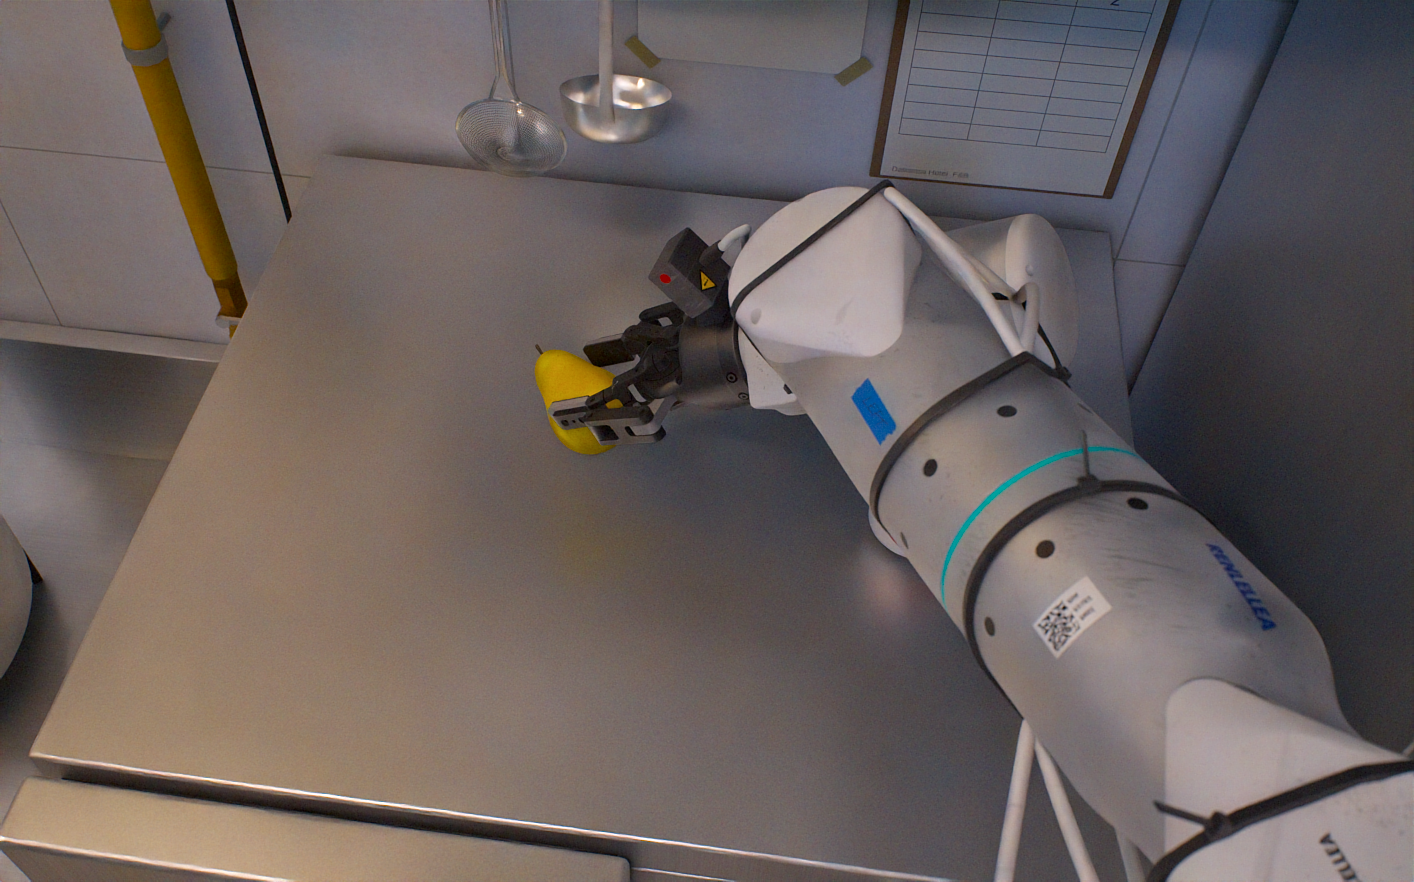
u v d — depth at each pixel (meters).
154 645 0.948
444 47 1.218
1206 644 0.438
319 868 0.850
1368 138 0.879
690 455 1.072
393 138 1.309
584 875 0.851
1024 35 1.126
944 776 0.895
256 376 1.118
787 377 0.663
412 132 1.300
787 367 0.659
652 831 0.866
